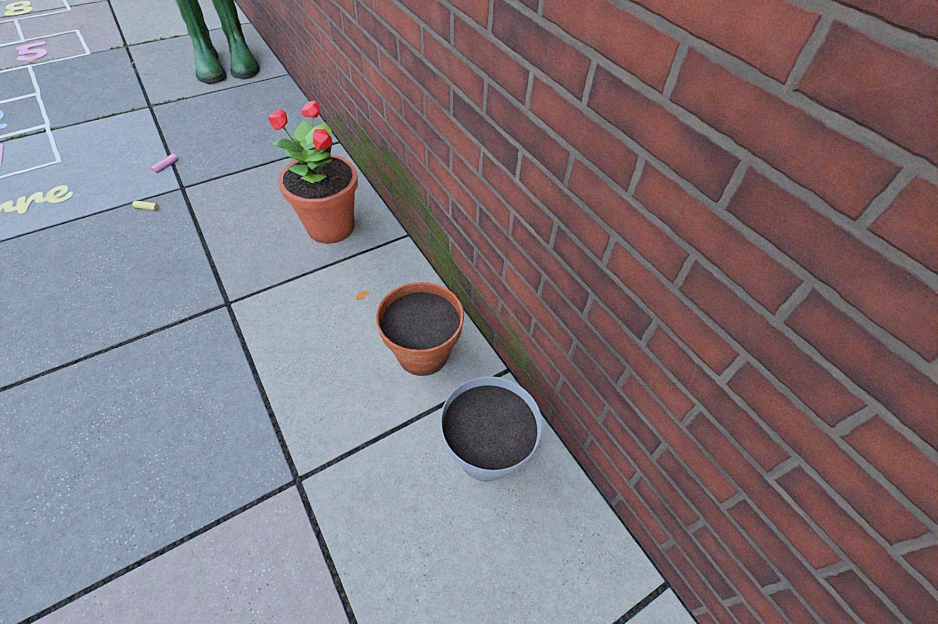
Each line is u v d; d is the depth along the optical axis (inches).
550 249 33.69
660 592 37.42
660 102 21.31
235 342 49.61
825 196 17.01
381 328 44.67
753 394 23.27
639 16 20.53
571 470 42.79
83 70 80.23
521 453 38.03
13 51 83.31
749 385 23.26
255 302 52.72
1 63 80.81
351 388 46.88
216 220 60.18
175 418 44.48
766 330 21.24
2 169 64.52
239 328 50.76
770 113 17.50
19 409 44.49
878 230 16.02
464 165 39.91
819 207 17.33
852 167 15.95
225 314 51.67
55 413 44.38
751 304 21.38
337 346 49.70
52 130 70.17
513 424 39.47
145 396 45.69
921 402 16.96
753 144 18.48
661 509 34.60
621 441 35.66
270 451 42.94
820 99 15.97
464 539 39.11
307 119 73.91
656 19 19.91
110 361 47.80
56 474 41.12
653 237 24.85
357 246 58.32
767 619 29.14
